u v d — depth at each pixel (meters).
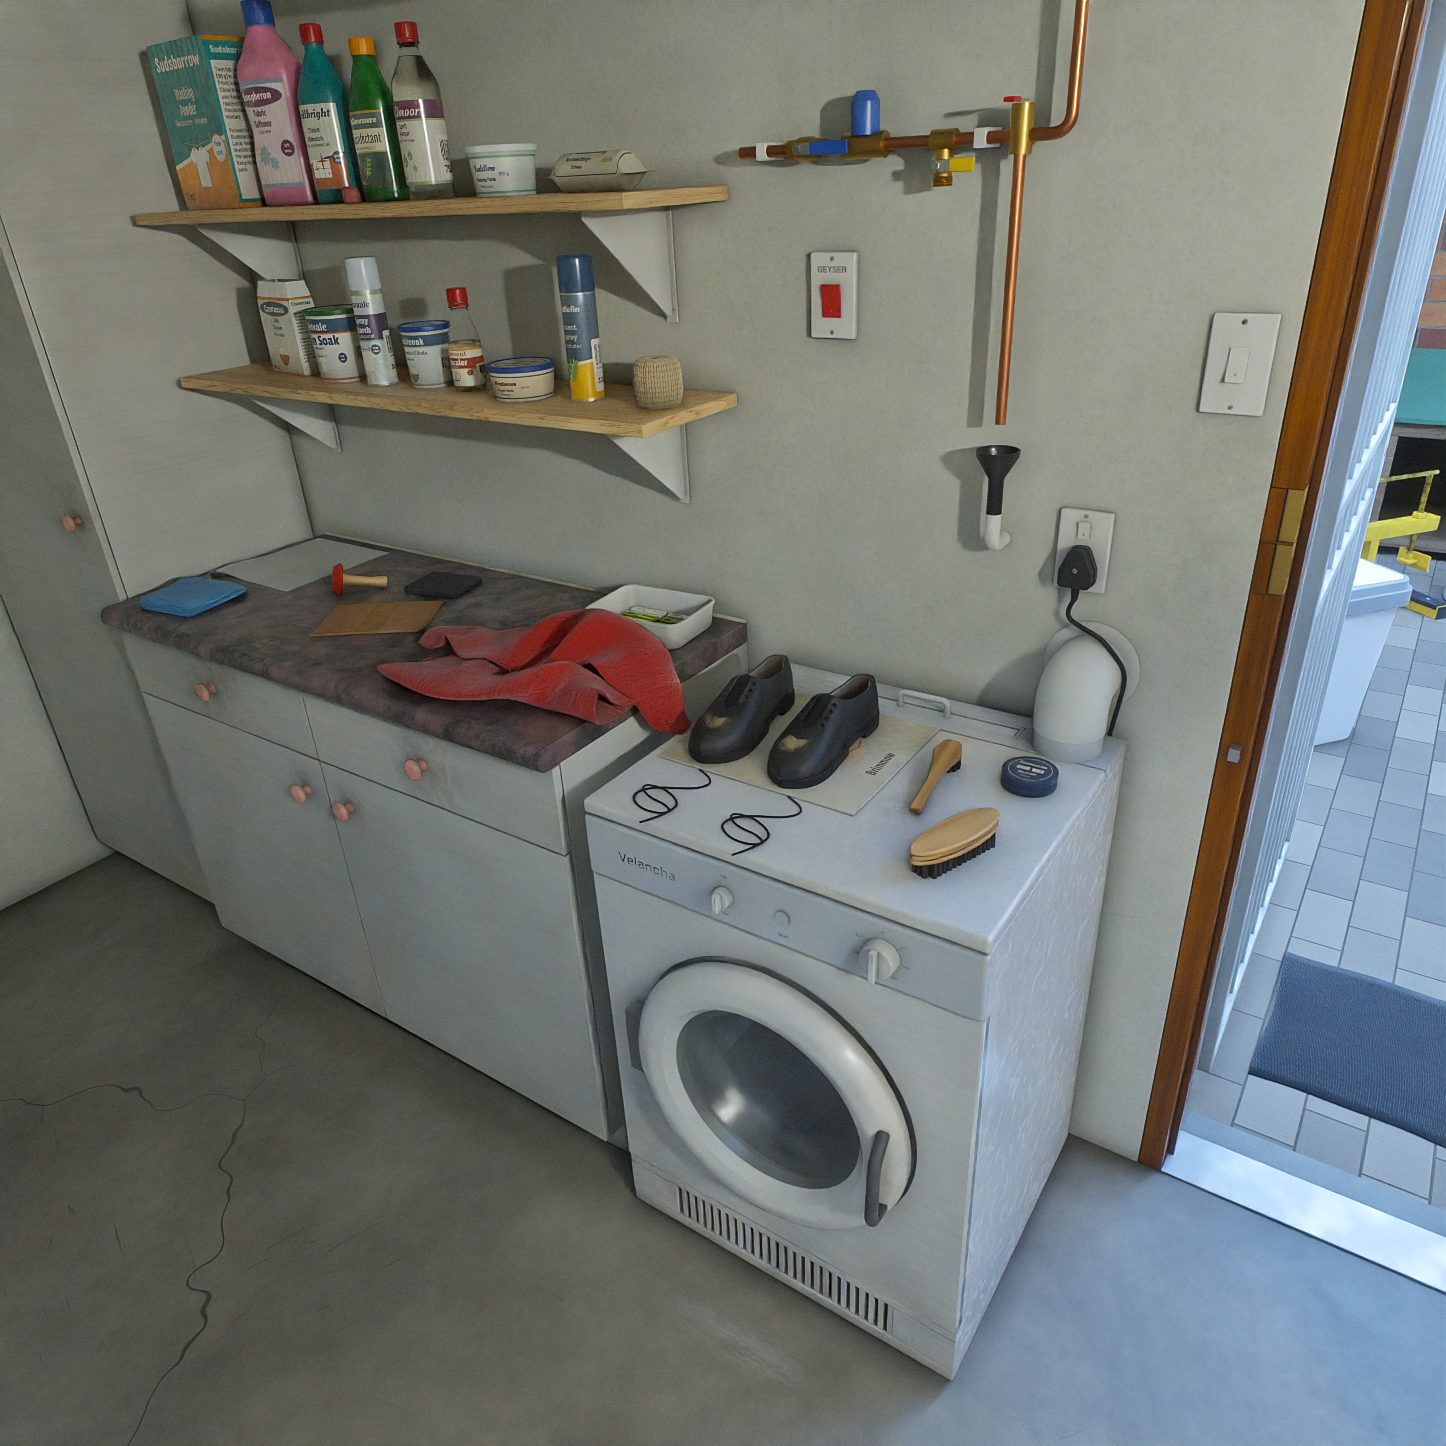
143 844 2.695
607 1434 1.530
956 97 1.339
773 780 1.479
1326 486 1.501
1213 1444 1.480
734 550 1.839
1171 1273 1.707
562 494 2.017
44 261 1.937
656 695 1.638
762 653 1.900
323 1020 2.323
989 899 1.230
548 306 1.848
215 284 2.205
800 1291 1.688
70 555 2.236
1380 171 1.168
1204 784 1.531
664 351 1.750
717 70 1.500
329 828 1.996
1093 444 1.421
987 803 1.413
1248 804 1.552
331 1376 1.624
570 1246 1.802
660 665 1.660
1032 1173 1.716
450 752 1.661
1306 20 1.117
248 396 2.141
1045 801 1.410
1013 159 1.287
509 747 1.527
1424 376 4.379
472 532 2.209
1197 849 1.580
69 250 1.967
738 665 1.898
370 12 1.802
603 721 1.563
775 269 1.577
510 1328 1.678
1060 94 1.273
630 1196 1.885
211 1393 1.610
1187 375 1.322
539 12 1.621
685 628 1.791
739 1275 1.740
